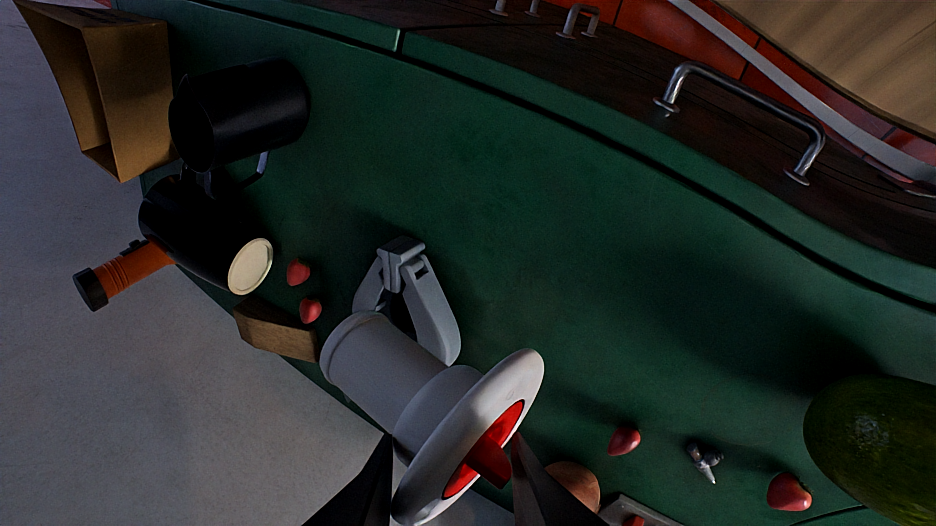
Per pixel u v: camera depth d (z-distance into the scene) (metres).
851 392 0.185
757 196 0.207
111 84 0.370
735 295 0.234
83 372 0.459
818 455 0.191
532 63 0.272
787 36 0.162
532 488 0.128
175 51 0.405
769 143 0.326
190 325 0.568
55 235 0.619
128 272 0.471
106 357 0.486
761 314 0.229
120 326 0.528
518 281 0.314
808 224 0.196
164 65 0.413
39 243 0.597
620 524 0.370
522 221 0.291
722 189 0.217
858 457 0.173
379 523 0.131
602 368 0.311
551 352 0.328
